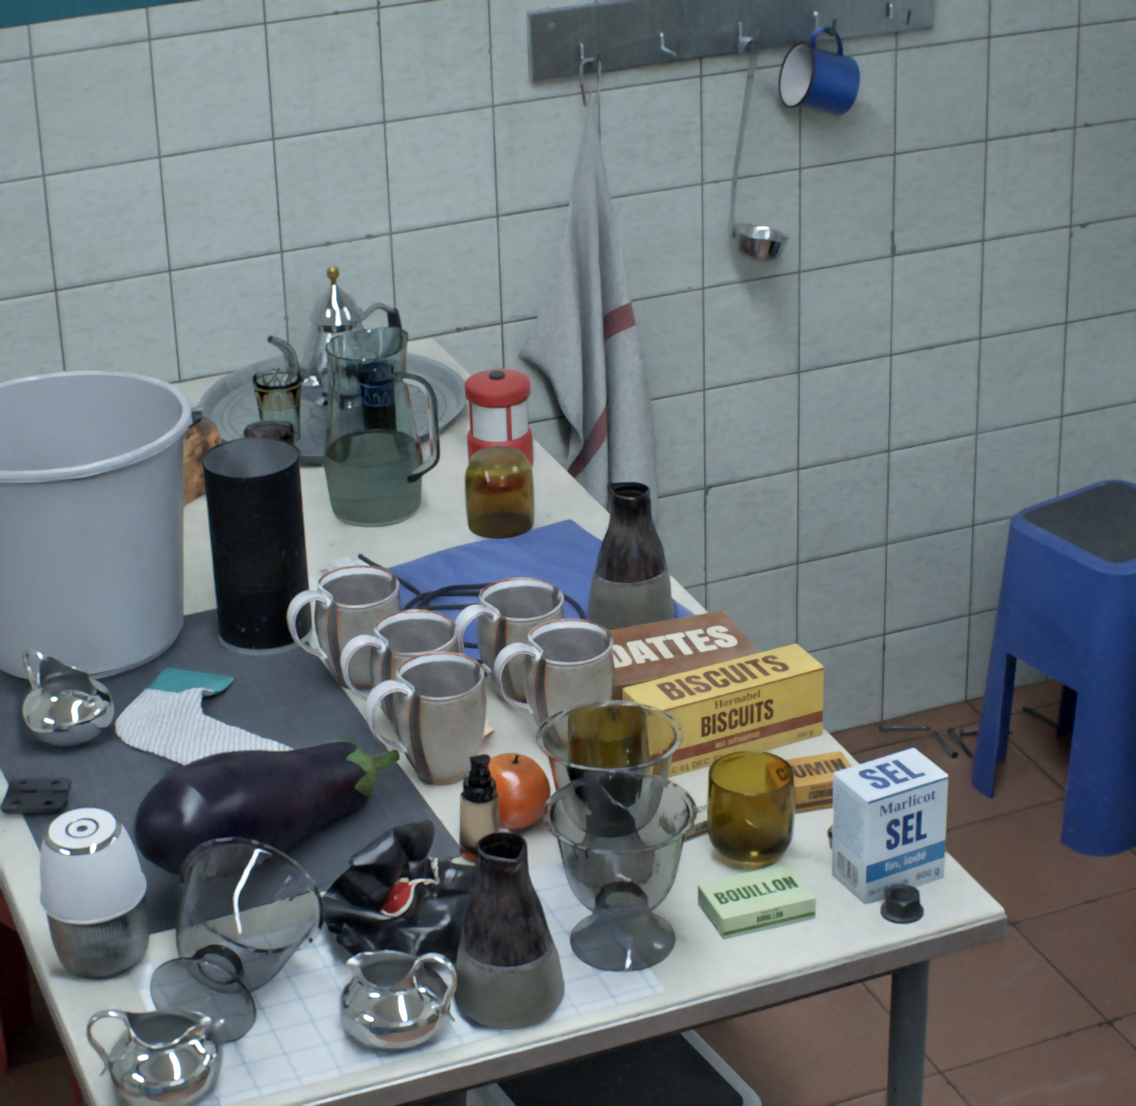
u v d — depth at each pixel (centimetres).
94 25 322.7
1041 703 416.6
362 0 334.7
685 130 359.5
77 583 267.0
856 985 351.0
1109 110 384.3
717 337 374.4
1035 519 375.7
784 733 257.3
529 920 215.8
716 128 361.2
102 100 327.0
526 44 345.7
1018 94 377.3
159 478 268.2
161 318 341.6
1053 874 373.0
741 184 366.1
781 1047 339.4
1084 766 373.1
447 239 352.6
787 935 229.2
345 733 262.4
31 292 333.4
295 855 242.7
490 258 356.1
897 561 402.0
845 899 233.9
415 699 248.0
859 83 357.1
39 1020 348.9
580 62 347.9
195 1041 209.0
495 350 361.9
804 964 225.4
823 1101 329.1
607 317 361.4
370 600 273.1
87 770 257.3
